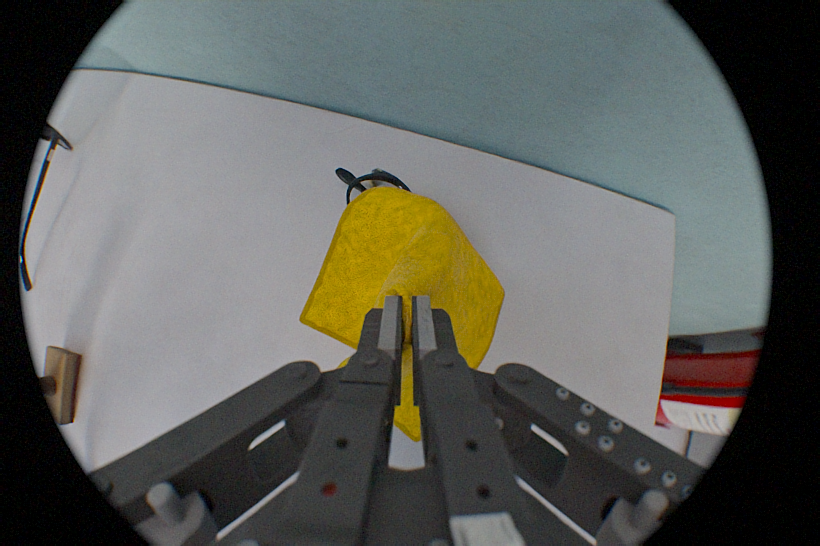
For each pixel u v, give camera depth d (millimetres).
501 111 202
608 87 159
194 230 219
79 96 249
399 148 237
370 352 88
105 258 212
